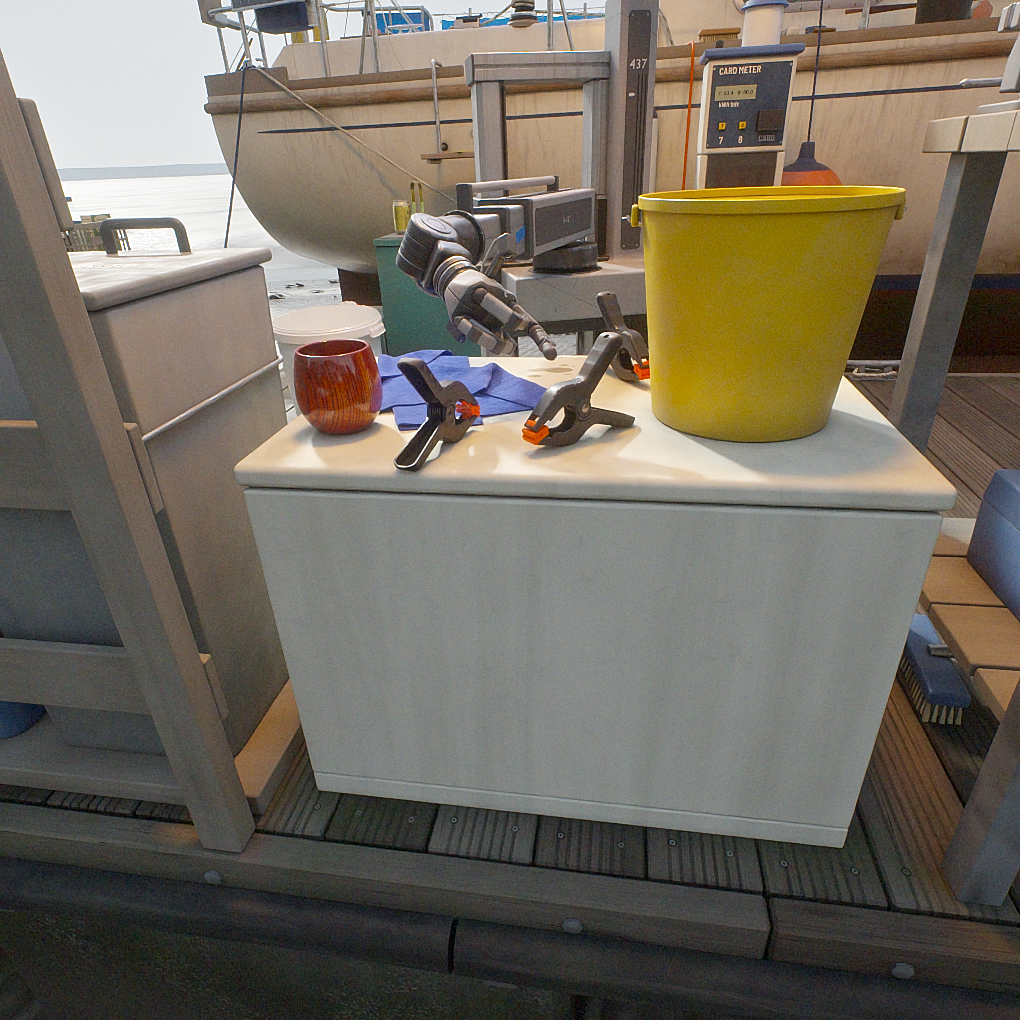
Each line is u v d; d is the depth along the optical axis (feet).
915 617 3.958
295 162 10.961
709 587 2.359
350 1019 4.370
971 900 2.638
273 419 3.394
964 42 7.889
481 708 2.809
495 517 2.360
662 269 2.335
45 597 2.854
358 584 2.599
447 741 2.936
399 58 10.145
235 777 2.879
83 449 2.058
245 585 3.237
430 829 3.071
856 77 8.260
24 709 3.458
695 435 2.525
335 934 2.883
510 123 9.496
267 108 10.534
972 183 2.861
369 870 2.869
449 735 2.916
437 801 3.138
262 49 12.251
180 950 4.288
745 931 2.622
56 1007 5.003
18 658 2.781
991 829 2.449
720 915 2.644
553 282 4.489
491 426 2.703
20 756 3.341
